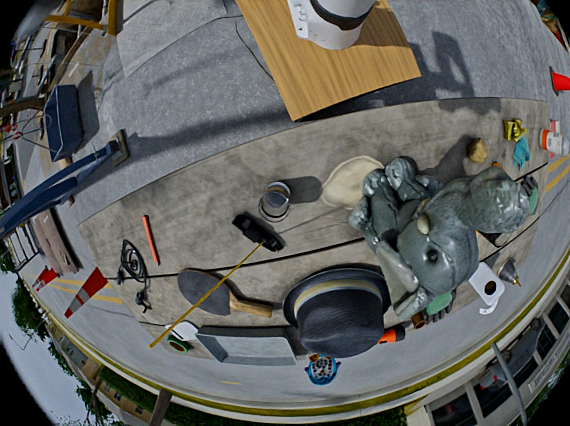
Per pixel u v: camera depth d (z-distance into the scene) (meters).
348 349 0.343
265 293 0.432
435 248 0.149
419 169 0.314
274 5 0.336
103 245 0.427
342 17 0.242
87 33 0.650
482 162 0.270
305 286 0.415
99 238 0.418
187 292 0.441
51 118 0.763
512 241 0.369
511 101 0.226
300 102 0.429
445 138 0.288
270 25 0.359
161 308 0.501
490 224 0.078
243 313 0.467
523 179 0.292
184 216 0.368
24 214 0.424
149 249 0.409
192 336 0.533
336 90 0.415
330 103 0.427
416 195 0.251
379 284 0.410
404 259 0.191
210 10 0.771
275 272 0.407
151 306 0.506
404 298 0.213
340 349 0.345
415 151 0.303
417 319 0.439
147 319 0.549
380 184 0.297
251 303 0.431
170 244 0.397
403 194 0.273
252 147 0.316
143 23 0.729
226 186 0.342
